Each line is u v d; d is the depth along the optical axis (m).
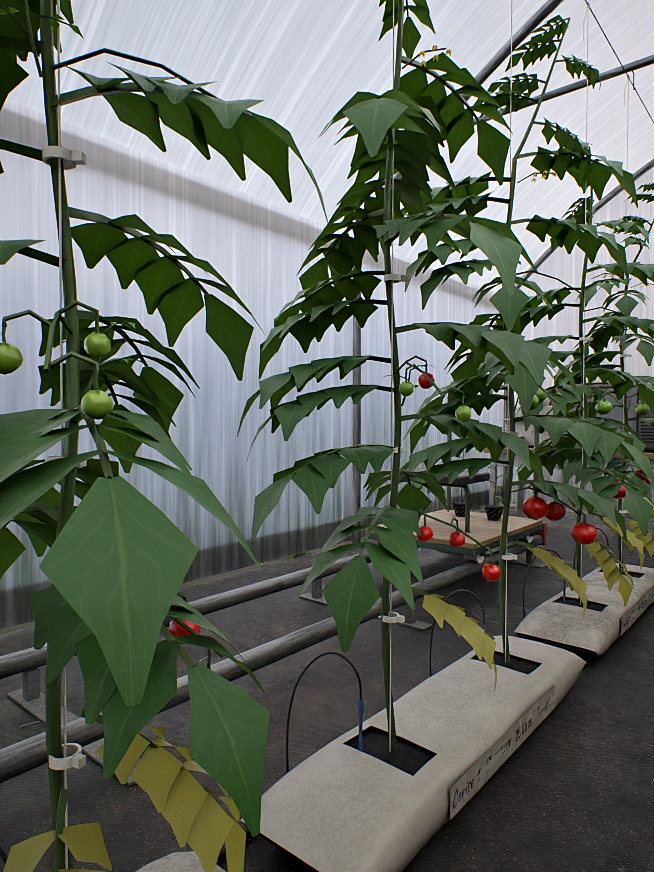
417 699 1.232
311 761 1.015
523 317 1.963
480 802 1.064
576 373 2.328
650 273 1.669
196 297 0.820
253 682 1.549
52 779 0.588
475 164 3.316
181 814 0.543
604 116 3.432
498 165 1.188
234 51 2.123
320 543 3.080
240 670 1.374
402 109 0.731
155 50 1.986
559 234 1.429
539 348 0.925
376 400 3.444
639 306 4.198
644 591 2.081
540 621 1.756
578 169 1.407
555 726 1.329
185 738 1.276
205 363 2.483
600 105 3.322
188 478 0.430
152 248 0.723
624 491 1.854
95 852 0.534
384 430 3.513
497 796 1.081
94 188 2.092
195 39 2.025
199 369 2.460
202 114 0.575
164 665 0.436
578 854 0.937
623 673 1.608
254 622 2.007
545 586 2.449
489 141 1.172
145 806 1.051
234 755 0.416
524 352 0.916
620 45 2.945
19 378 1.908
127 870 0.901
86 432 2.086
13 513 0.345
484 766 1.071
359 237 1.152
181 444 2.398
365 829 0.856
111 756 0.394
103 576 0.326
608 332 2.380
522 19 2.590
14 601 1.909
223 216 2.543
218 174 2.478
